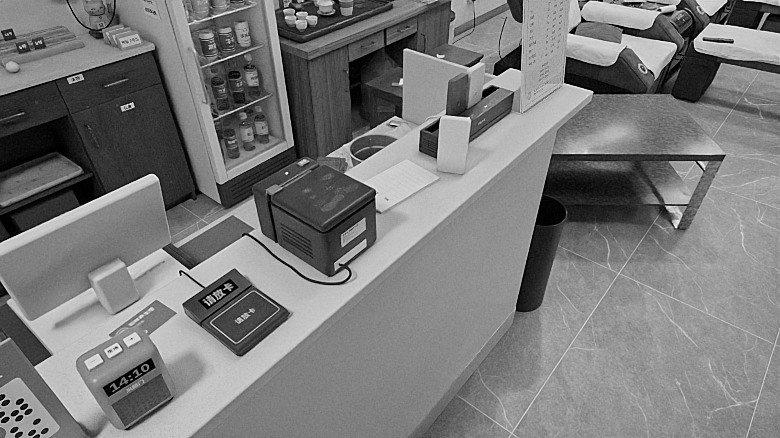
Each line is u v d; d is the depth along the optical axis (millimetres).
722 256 2422
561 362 1966
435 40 3339
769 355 2000
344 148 1709
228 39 2382
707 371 1941
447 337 1521
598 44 3082
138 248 989
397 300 1137
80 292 944
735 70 4037
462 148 1060
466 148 1058
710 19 4108
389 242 933
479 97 1244
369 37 2829
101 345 627
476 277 1504
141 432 656
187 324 788
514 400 1841
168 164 2524
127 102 2245
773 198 2768
